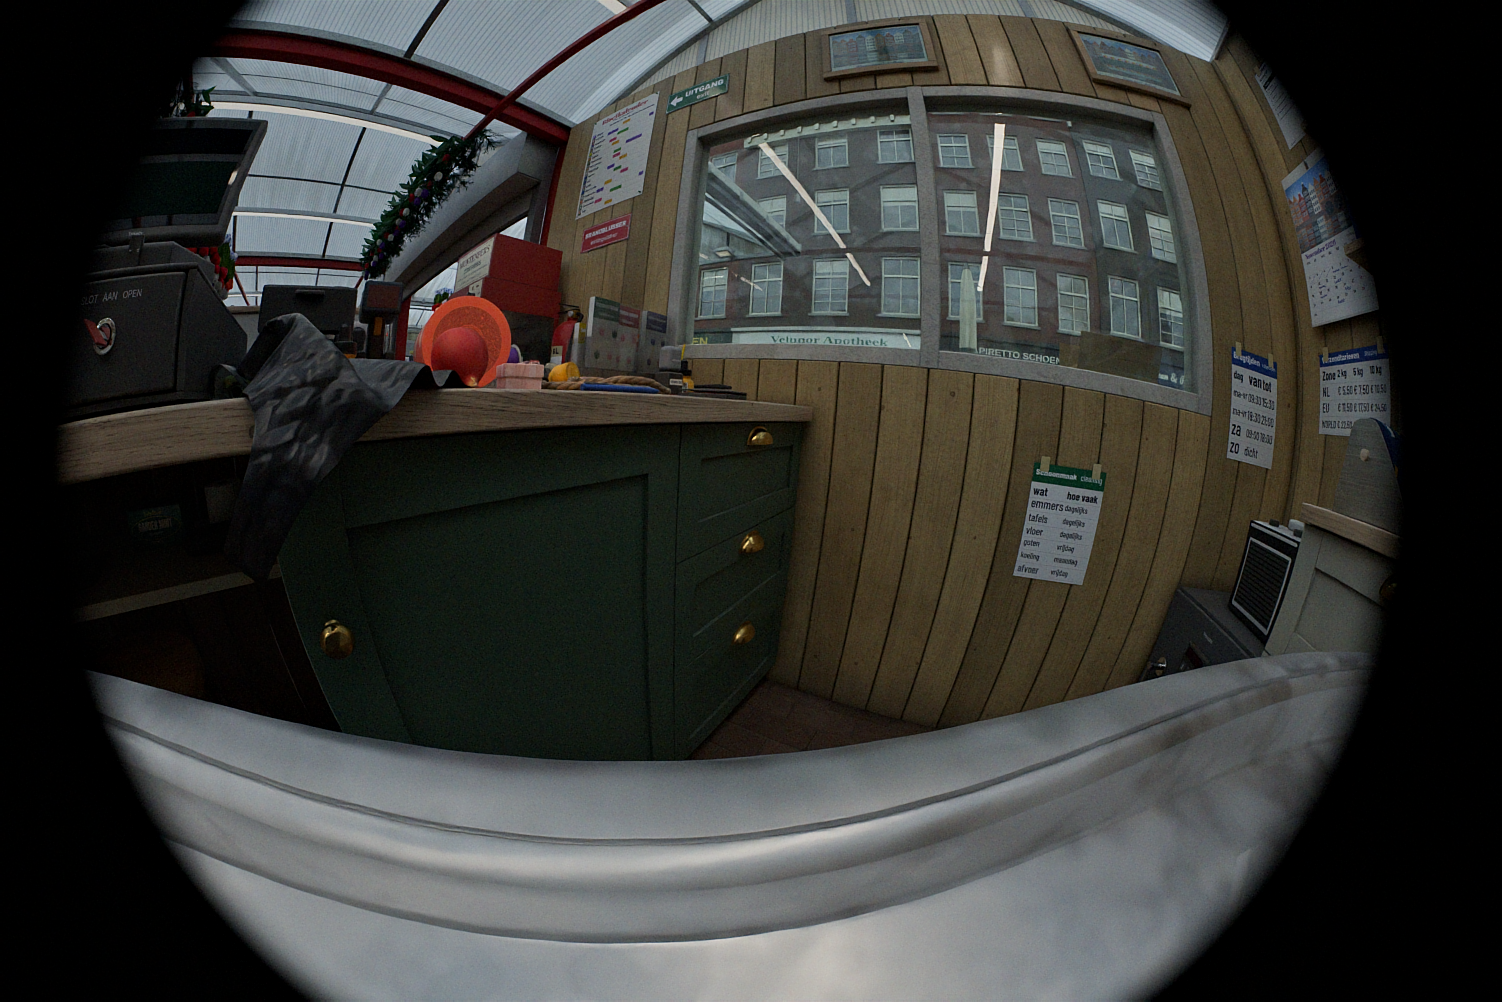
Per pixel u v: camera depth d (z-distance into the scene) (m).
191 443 0.095
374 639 0.257
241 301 2.555
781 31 1.011
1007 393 0.827
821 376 1.073
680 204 1.232
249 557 0.129
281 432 0.142
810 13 0.927
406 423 0.257
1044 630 0.812
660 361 0.801
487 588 0.374
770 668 1.265
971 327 2.420
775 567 1.094
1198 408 0.533
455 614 0.339
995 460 0.863
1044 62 0.510
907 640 1.021
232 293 2.216
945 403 0.913
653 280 1.326
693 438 0.660
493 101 1.122
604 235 1.426
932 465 0.949
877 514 1.038
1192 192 0.390
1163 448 0.606
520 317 1.480
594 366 1.051
